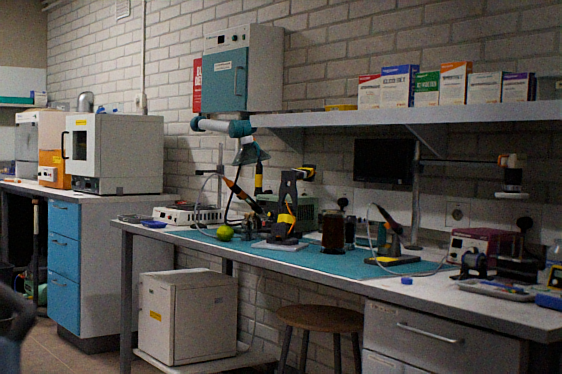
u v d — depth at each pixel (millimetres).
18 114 4668
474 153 2101
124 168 3539
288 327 2169
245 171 3158
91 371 3240
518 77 1774
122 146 3523
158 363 2791
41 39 5483
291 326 2167
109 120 3477
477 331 1405
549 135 1895
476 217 2054
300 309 2247
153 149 3613
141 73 4024
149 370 3264
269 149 2998
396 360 1600
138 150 3570
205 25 3430
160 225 2664
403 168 2286
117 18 4307
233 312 2862
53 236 3727
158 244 3628
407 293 1543
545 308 1415
